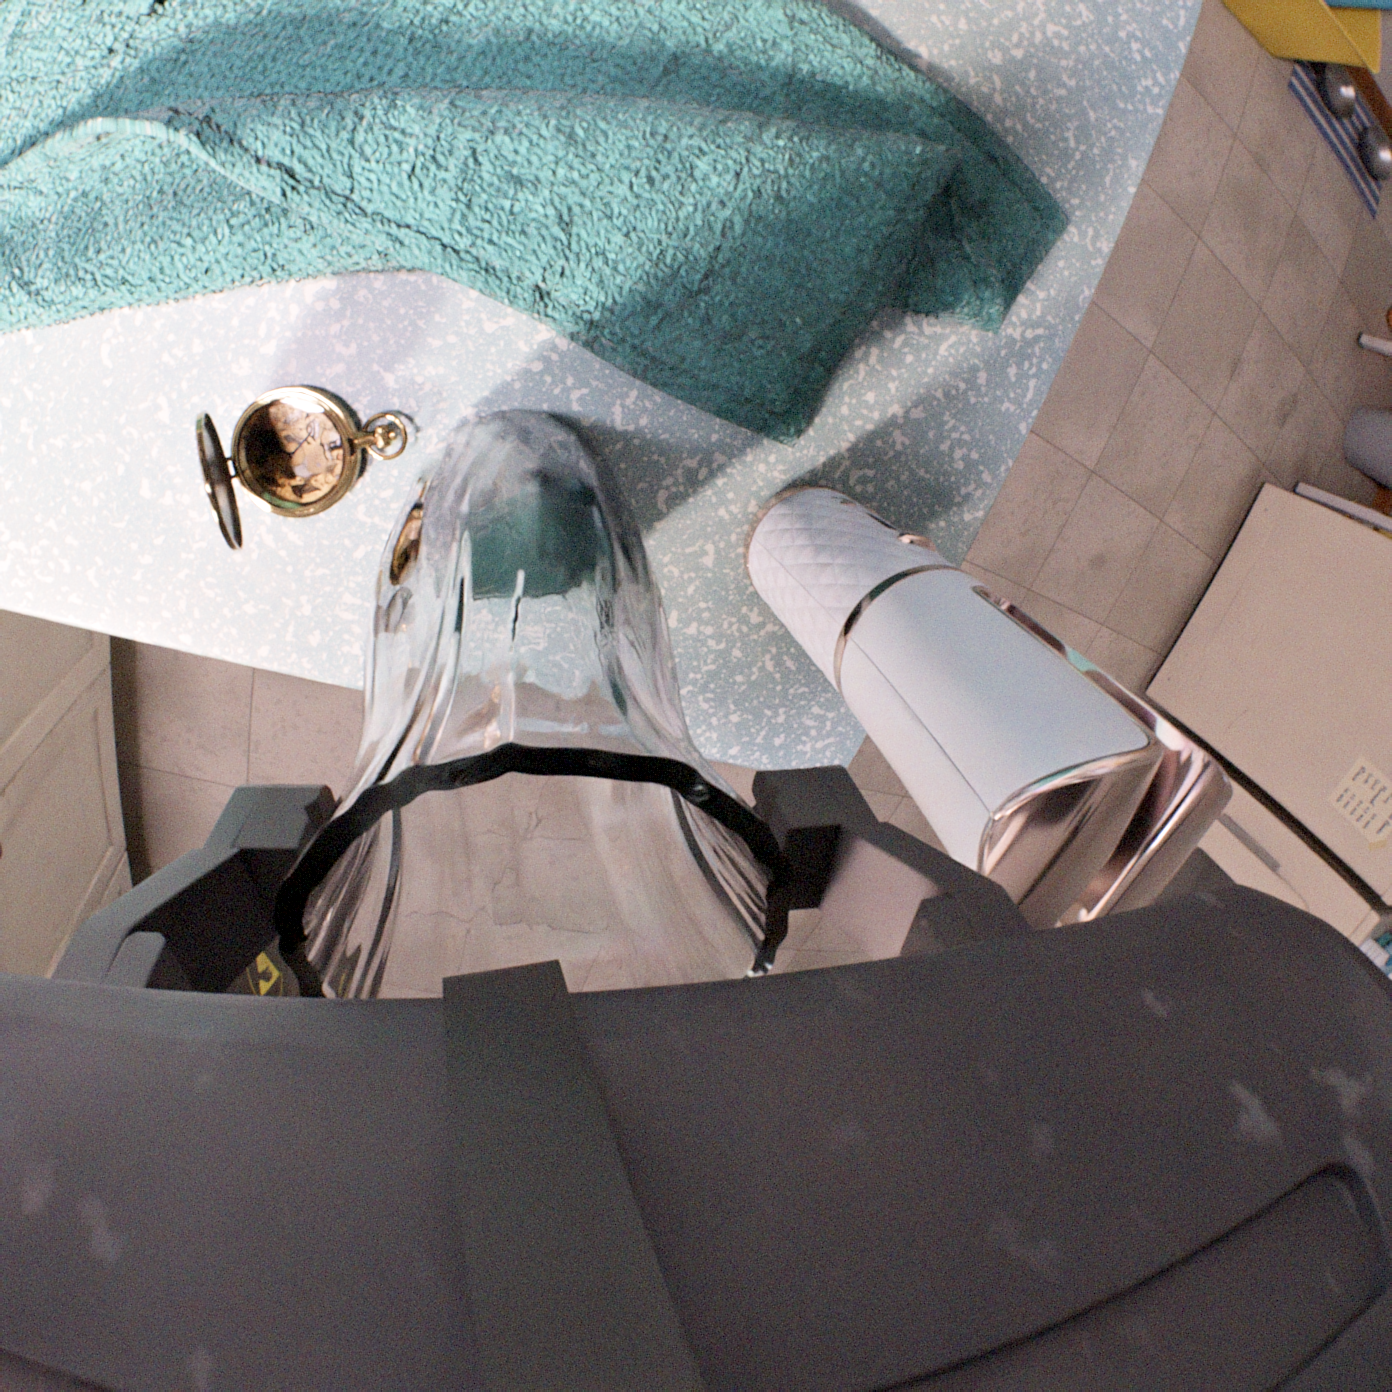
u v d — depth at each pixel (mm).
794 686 325
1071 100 200
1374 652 1109
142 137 140
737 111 188
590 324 208
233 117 135
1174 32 180
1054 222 224
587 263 190
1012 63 190
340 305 199
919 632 169
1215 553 1537
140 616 235
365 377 214
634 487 258
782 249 199
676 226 188
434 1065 51
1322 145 947
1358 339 1258
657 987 62
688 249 194
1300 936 63
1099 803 113
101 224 150
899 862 89
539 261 186
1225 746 1447
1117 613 1560
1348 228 1079
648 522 267
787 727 337
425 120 153
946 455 278
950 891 83
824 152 180
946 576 185
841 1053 54
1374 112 874
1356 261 1134
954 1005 59
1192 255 1090
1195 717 1543
